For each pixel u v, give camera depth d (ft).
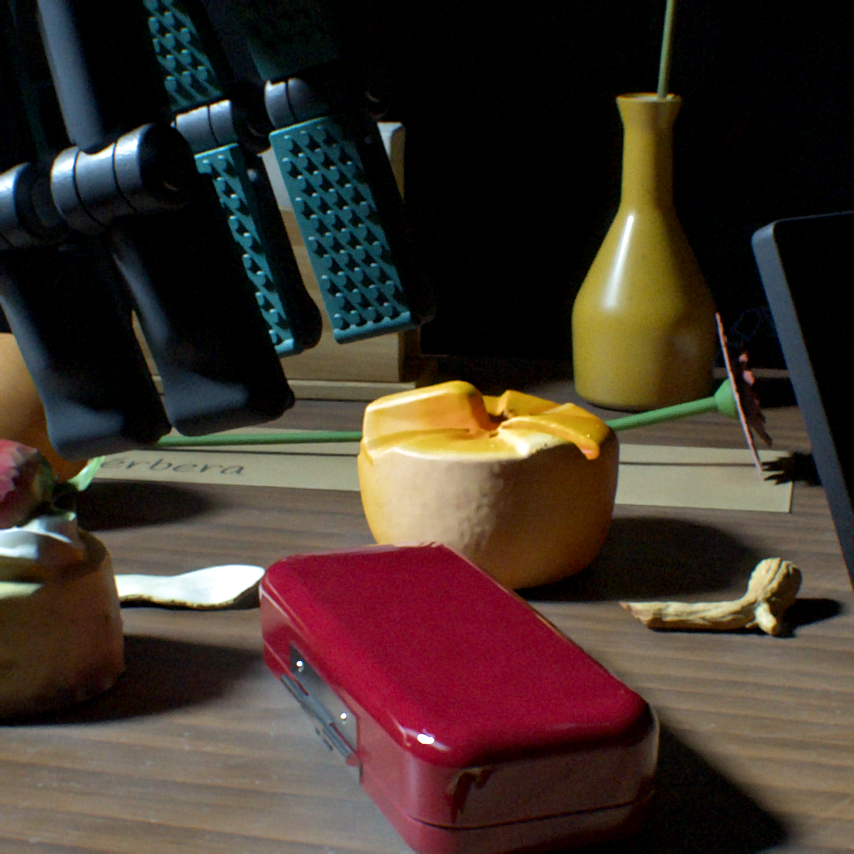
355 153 1.369
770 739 1.847
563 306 14.339
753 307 9.753
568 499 2.206
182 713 1.914
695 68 11.829
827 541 2.418
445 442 2.230
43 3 1.196
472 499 2.177
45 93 7.433
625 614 2.174
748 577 2.291
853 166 12.125
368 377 3.100
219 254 1.225
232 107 1.423
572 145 12.143
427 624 1.804
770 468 2.723
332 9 1.370
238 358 1.231
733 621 2.108
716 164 11.984
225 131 1.428
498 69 12.221
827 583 2.269
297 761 1.806
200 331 1.227
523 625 1.803
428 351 12.716
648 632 2.120
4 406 2.432
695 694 1.953
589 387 3.050
